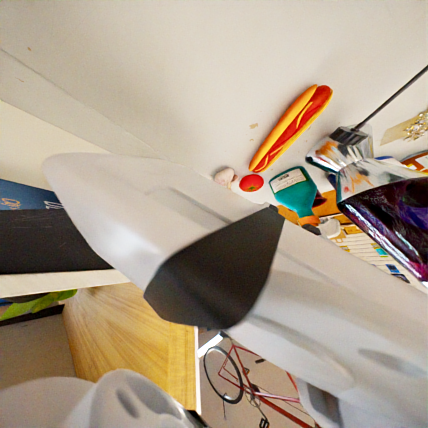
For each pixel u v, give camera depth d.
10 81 0.143
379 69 0.146
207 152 0.246
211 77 0.147
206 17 0.111
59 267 0.116
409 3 0.108
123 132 0.203
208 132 0.208
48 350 0.367
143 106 0.171
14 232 0.106
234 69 0.141
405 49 0.132
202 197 0.056
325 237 0.092
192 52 0.129
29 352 0.361
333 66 0.142
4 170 0.138
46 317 0.622
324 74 0.148
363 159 0.197
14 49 0.123
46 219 0.122
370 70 0.146
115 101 0.164
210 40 0.122
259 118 0.191
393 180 0.156
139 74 0.142
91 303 0.369
